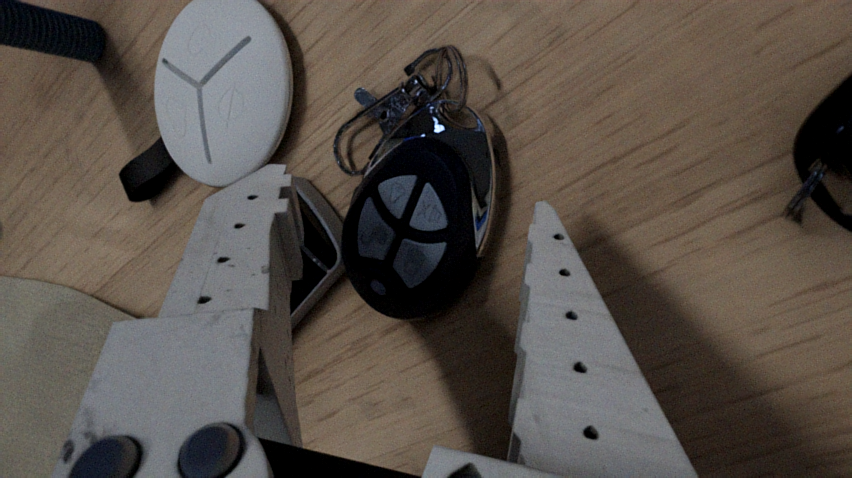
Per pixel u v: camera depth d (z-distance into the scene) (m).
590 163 0.119
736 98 0.104
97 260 0.220
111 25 0.204
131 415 0.057
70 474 0.053
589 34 0.117
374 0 0.144
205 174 0.169
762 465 0.106
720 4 0.104
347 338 0.157
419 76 0.132
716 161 0.106
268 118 0.155
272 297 0.087
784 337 0.103
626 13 0.113
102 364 0.062
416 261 0.130
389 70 0.143
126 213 0.208
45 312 0.237
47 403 0.243
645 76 0.112
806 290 0.101
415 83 0.132
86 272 0.225
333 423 0.162
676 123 0.109
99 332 0.221
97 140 0.214
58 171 0.231
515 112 0.126
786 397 0.103
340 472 0.060
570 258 0.094
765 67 0.101
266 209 0.104
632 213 0.115
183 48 0.167
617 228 0.117
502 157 0.129
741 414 0.107
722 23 0.104
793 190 0.100
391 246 0.135
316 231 0.145
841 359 0.099
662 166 0.111
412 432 0.148
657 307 0.114
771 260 0.103
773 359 0.104
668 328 0.113
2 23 0.178
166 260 0.197
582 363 0.075
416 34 0.138
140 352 0.064
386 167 0.133
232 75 0.157
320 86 0.155
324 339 0.161
